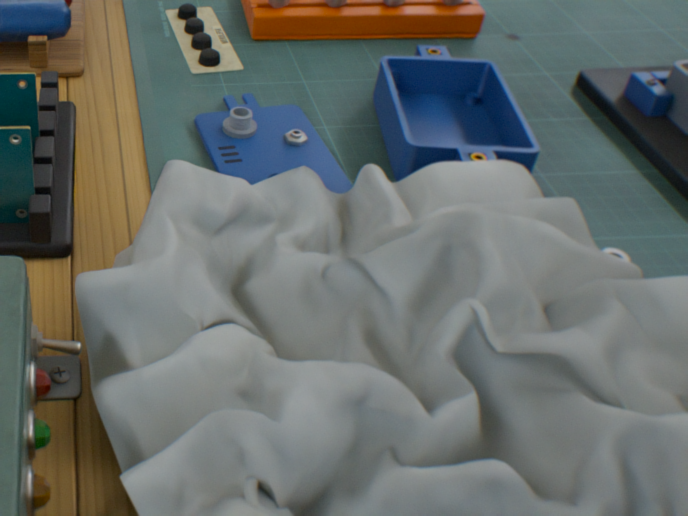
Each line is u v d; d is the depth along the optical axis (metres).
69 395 0.336
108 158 0.467
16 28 0.525
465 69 0.486
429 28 0.552
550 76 0.514
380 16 0.549
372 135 0.471
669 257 0.385
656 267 0.380
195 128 0.484
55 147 0.447
